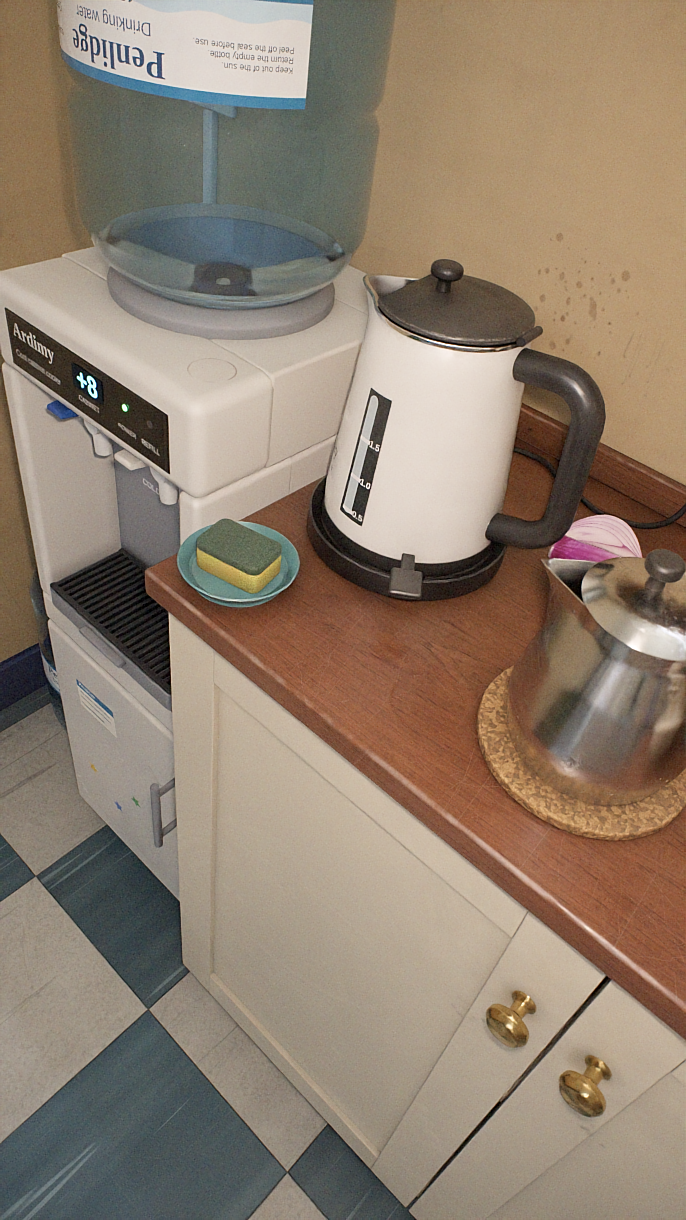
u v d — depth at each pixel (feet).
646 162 2.283
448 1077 2.435
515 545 2.161
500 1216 2.729
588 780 1.669
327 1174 3.580
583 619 1.598
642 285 2.448
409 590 2.038
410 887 2.119
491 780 1.808
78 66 1.985
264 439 2.385
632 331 2.533
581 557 2.182
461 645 2.108
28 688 5.283
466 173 2.671
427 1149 2.833
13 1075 3.720
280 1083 3.826
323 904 2.545
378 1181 3.582
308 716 1.933
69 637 3.565
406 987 2.409
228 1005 3.727
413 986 2.374
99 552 3.526
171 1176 3.508
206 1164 3.556
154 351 2.289
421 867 2.035
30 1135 3.557
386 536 2.130
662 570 1.511
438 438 1.943
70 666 3.677
